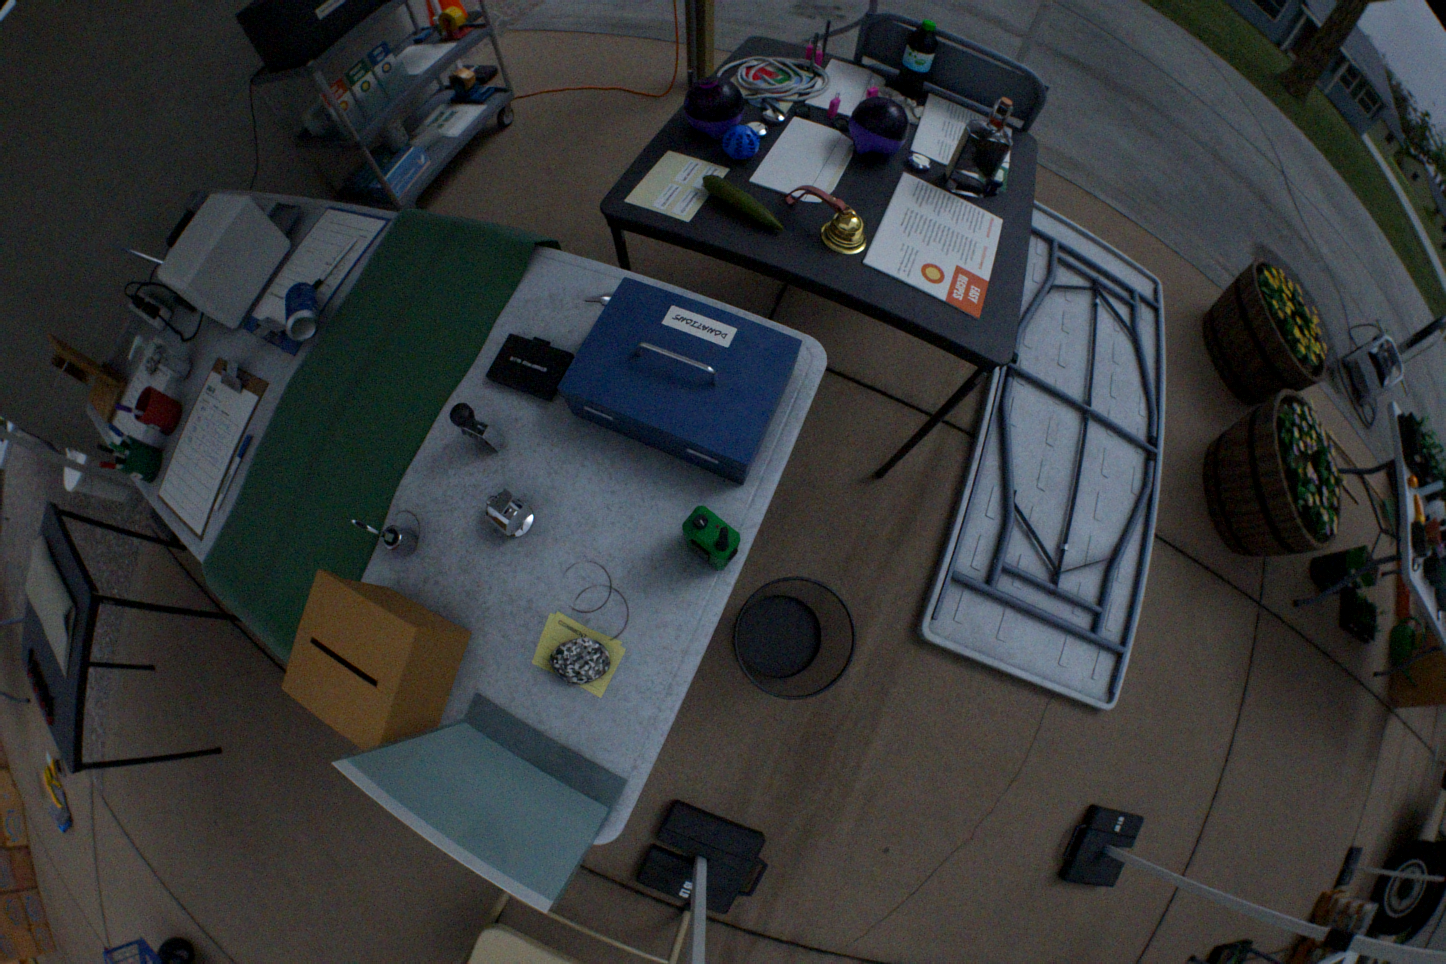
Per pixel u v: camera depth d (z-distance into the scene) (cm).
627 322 64.4
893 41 86.8
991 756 127.8
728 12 208.4
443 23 126.6
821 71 93.5
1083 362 155.1
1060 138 190.3
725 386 62.3
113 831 101.6
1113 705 126.0
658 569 66.1
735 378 62.6
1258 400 148.6
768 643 135.2
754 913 117.5
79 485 108.3
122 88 45.1
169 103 66.2
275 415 70.8
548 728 61.2
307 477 68.3
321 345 73.8
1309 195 224.4
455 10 123.3
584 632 64.0
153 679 124.5
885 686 133.0
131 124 57.4
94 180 53.1
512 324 74.2
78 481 107.0
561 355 71.2
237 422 70.4
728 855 117.6
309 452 69.3
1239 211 193.6
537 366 70.8
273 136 114.3
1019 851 120.2
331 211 81.6
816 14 210.1
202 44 62.0
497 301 75.0
